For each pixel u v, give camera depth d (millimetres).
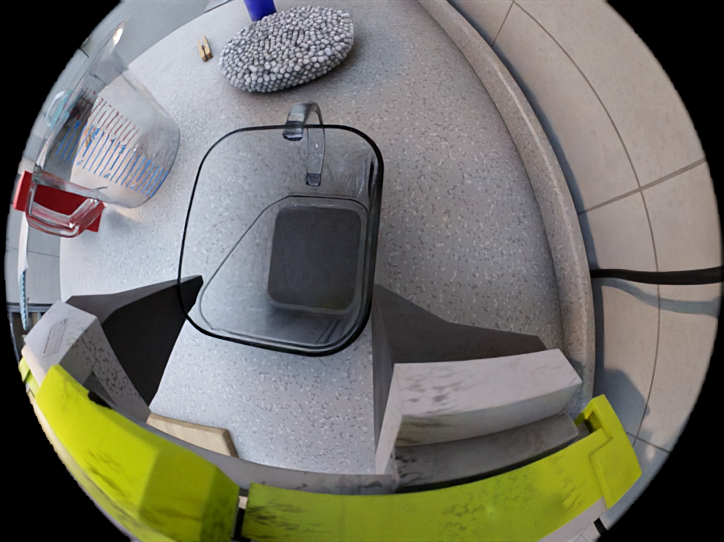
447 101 176
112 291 167
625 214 111
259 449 157
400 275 166
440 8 162
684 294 54
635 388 96
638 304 106
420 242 167
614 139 98
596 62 73
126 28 224
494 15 143
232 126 177
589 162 135
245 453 156
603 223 138
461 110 175
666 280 54
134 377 52
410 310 72
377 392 63
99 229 173
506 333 55
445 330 58
